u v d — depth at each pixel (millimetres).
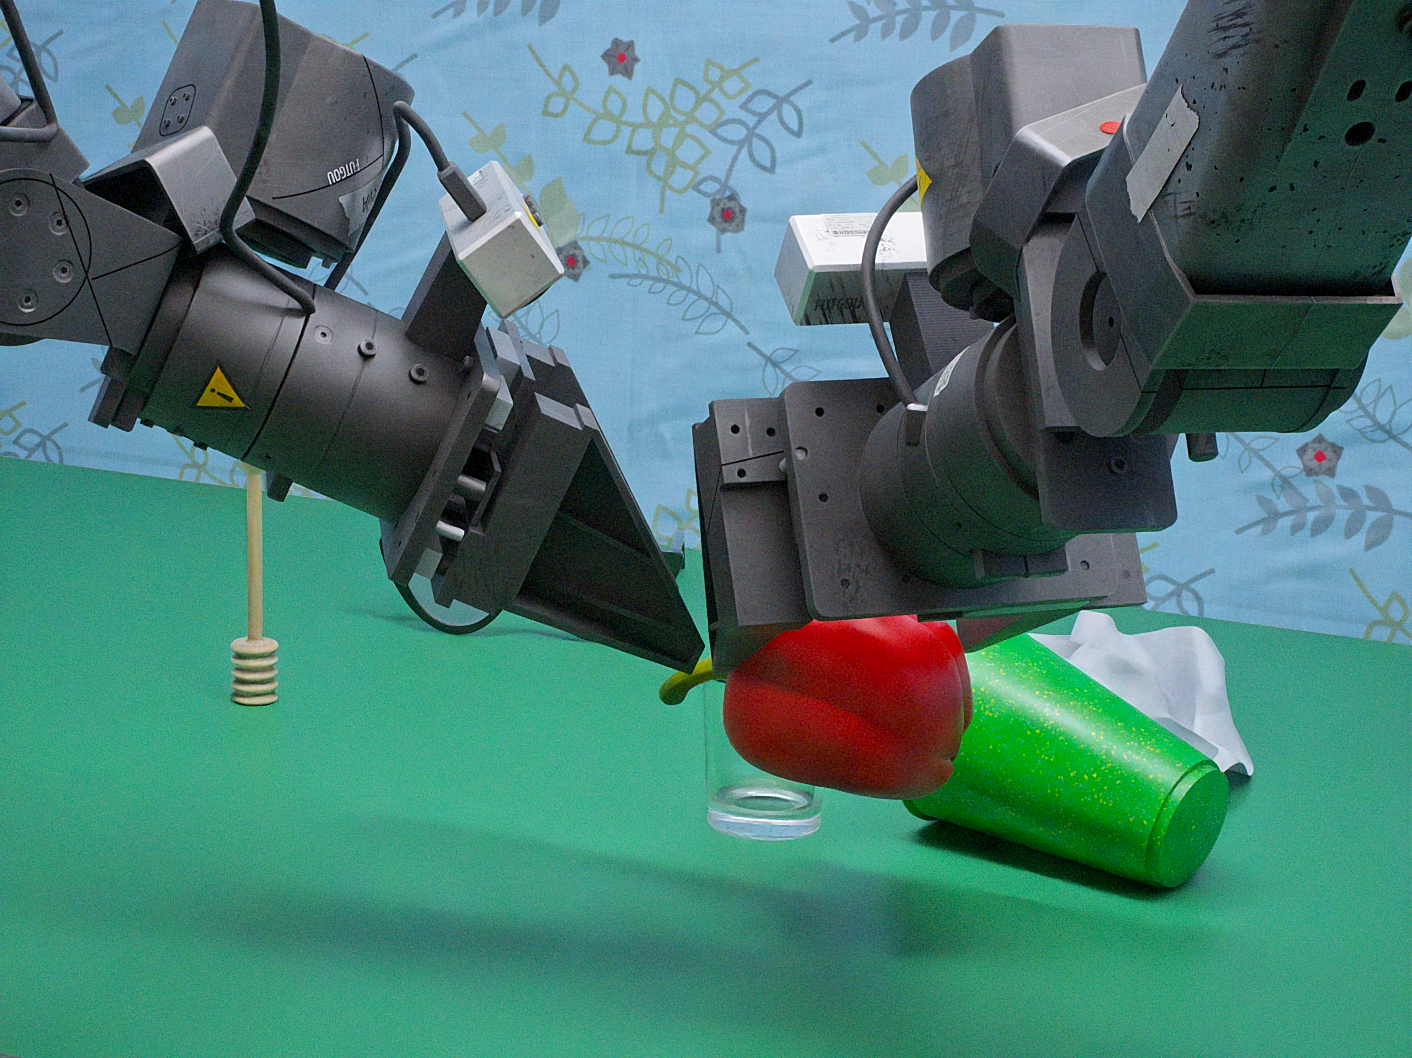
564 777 1066
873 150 1366
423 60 1450
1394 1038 850
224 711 1132
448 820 1012
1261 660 1276
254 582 1135
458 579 839
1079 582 821
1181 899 962
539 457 830
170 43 1506
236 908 917
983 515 748
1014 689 981
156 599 1302
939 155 747
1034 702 976
